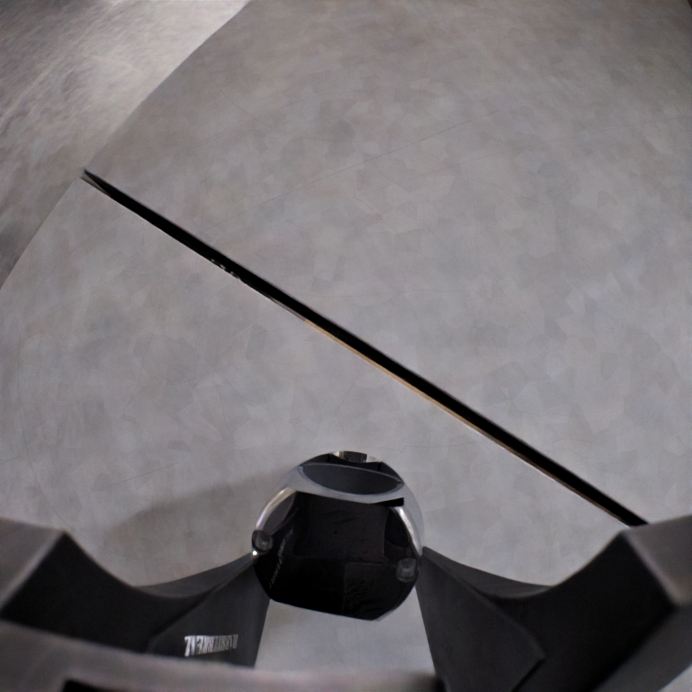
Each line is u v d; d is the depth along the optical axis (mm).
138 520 154
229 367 164
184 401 163
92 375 169
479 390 155
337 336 200
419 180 175
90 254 182
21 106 1324
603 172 170
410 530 93
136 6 1395
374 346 161
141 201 186
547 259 163
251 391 161
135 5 1398
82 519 155
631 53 187
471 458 150
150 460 159
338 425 156
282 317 167
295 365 162
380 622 139
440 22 199
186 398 163
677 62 184
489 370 156
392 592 90
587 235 164
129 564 150
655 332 153
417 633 137
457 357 158
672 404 146
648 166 169
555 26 194
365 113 186
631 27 192
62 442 163
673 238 161
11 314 180
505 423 151
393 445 153
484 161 175
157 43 1301
